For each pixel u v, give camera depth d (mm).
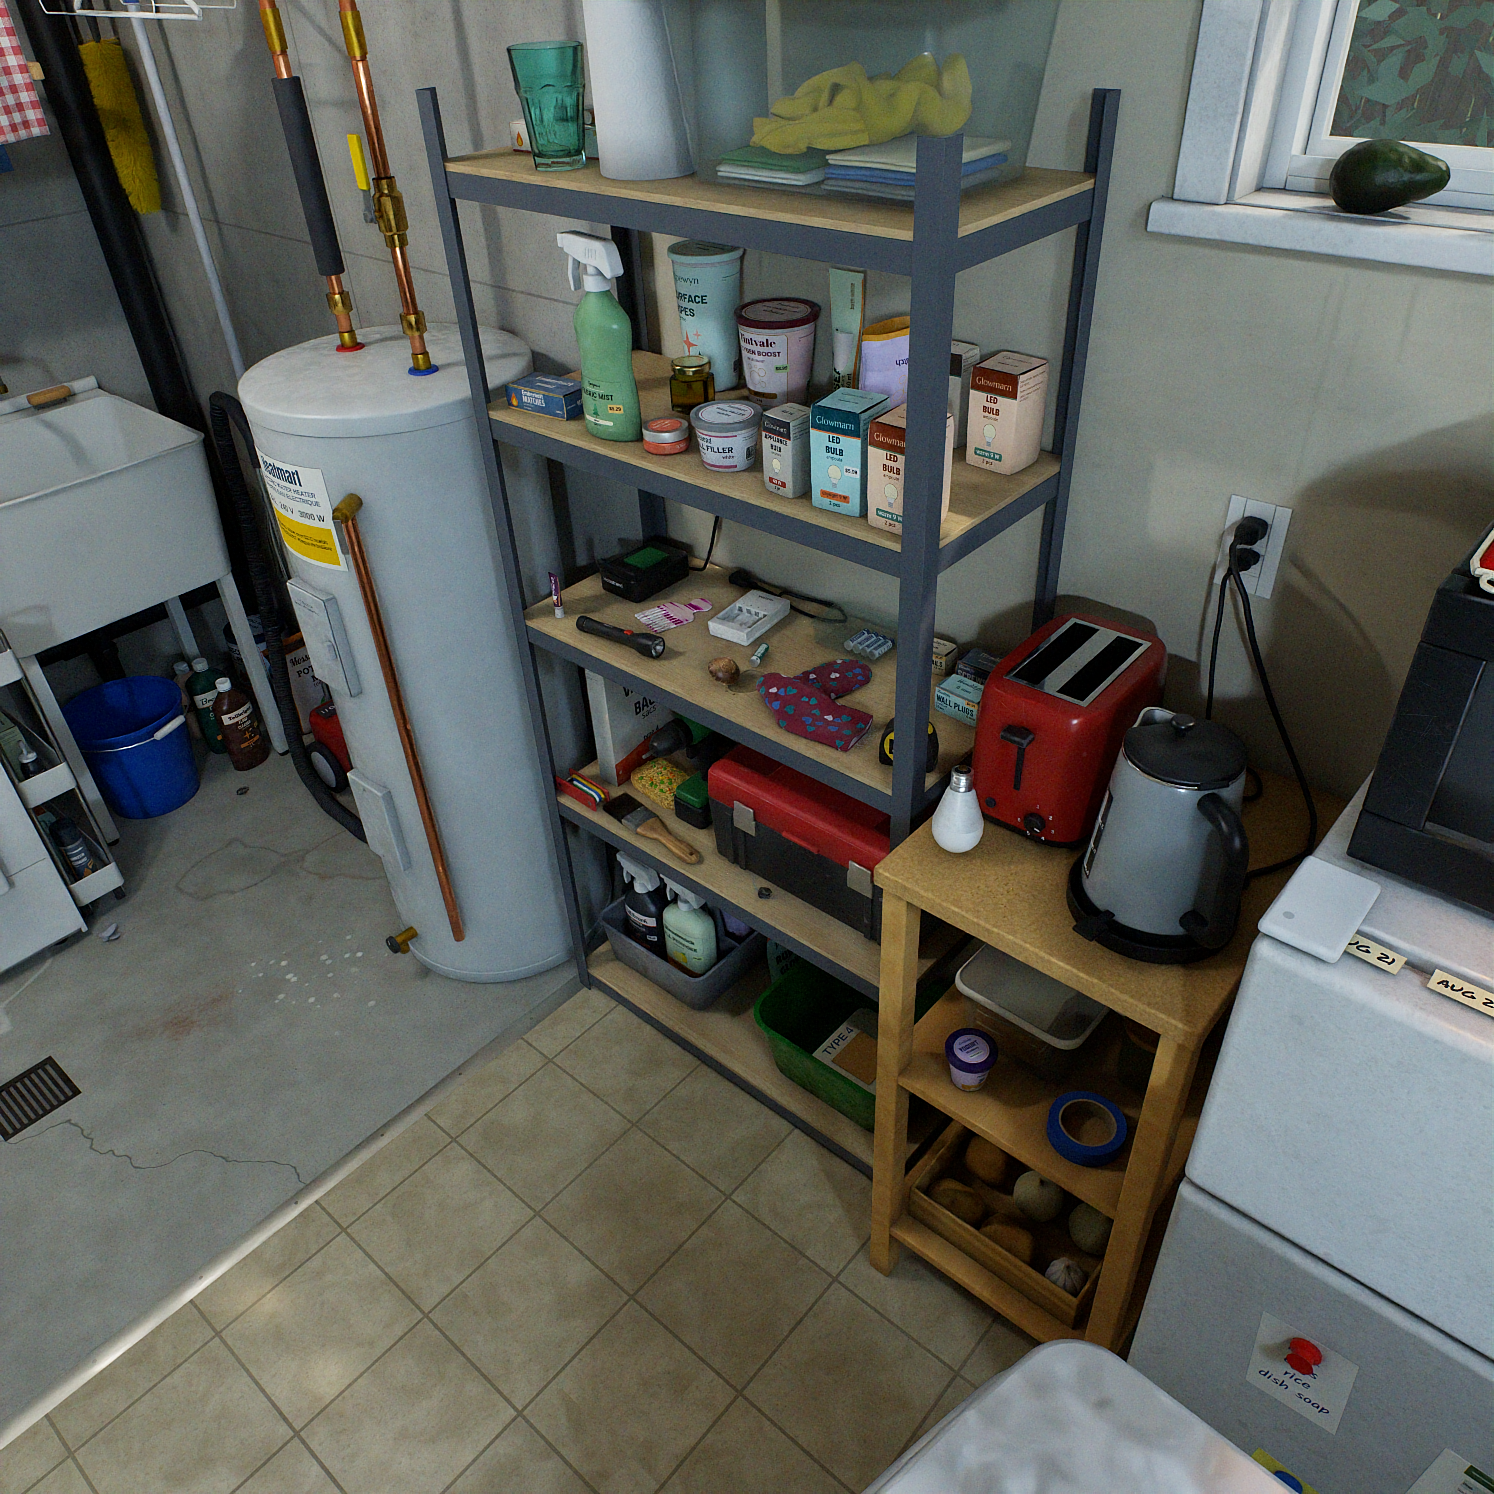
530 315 2031
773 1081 2101
